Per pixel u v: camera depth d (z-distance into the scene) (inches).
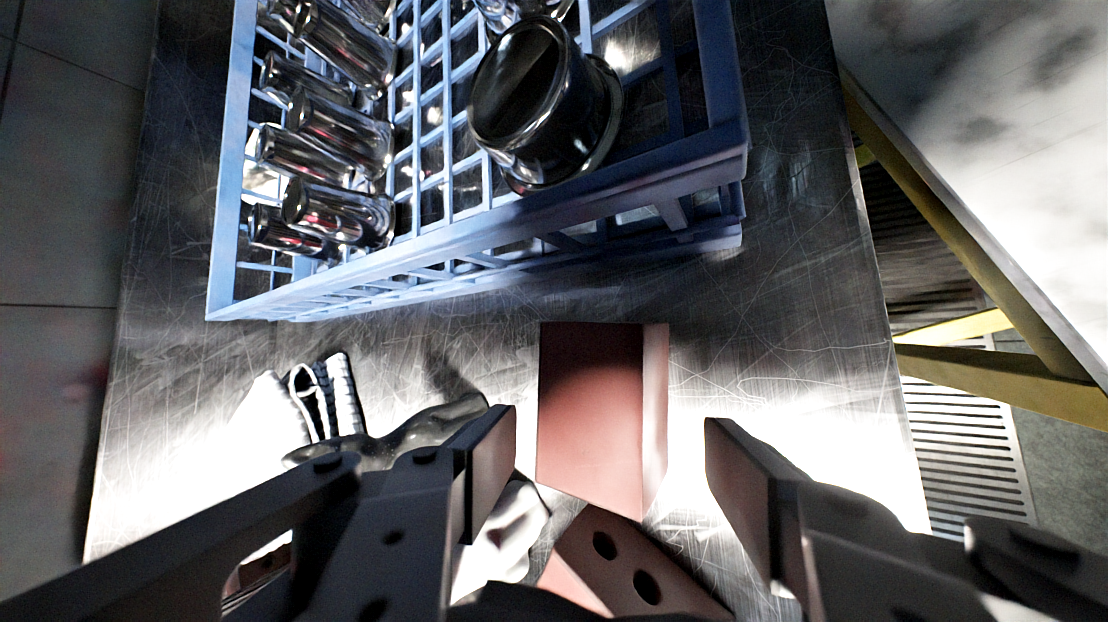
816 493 2.02
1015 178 7.95
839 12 10.20
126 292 14.50
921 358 14.48
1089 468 21.53
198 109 17.26
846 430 4.71
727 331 5.69
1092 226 7.28
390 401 11.52
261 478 11.26
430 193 11.20
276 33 20.89
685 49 6.38
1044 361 8.53
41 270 13.28
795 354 5.12
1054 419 22.45
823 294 4.99
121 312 14.33
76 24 14.74
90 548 12.99
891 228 27.85
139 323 14.72
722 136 2.56
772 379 5.26
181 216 16.26
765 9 5.77
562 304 7.71
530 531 6.88
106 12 15.53
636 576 5.41
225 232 13.66
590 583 4.82
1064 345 7.77
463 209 10.11
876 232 28.29
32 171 13.36
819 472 4.84
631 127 7.07
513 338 8.49
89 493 13.64
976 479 24.08
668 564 5.74
